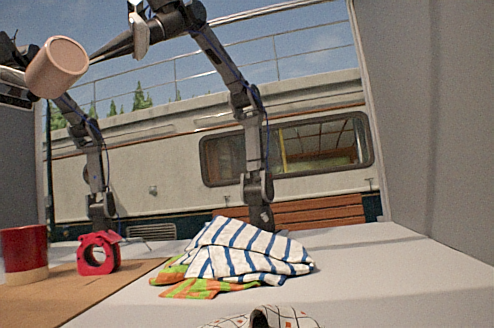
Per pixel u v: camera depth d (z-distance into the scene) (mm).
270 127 3178
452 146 395
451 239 431
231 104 830
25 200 1031
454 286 287
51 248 1026
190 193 3348
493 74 280
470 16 301
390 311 257
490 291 260
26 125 1073
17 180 1009
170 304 349
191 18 633
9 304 376
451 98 377
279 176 3119
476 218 352
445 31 361
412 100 523
